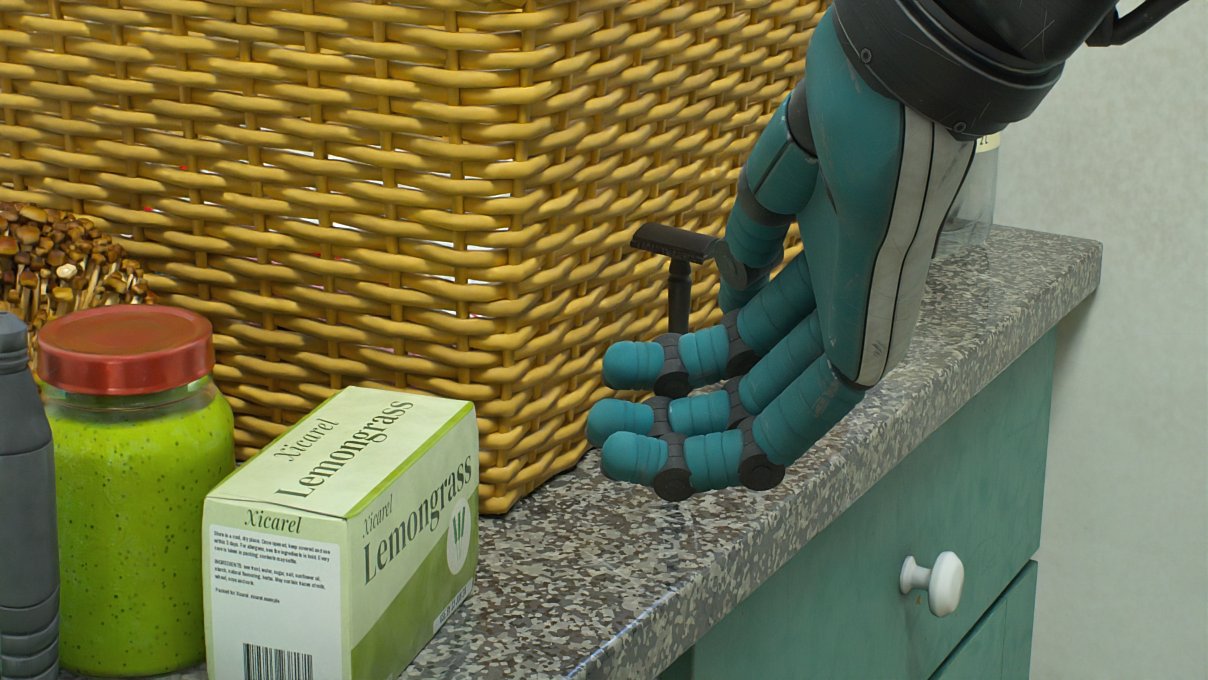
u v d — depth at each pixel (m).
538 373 0.883
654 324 1.002
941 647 1.223
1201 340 1.341
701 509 0.900
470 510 0.800
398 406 0.792
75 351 0.709
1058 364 1.395
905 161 0.520
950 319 1.178
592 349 0.935
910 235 0.540
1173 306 1.345
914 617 1.167
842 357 0.574
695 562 0.847
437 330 0.861
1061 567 1.427
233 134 0.874
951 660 1.252
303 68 0.844
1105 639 1.423
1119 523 1.398
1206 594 1.378
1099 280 1.357
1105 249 1.360
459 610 0.798
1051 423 1.407
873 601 1.098
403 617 0.740
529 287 0.861
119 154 0.906
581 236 0.894
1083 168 1.355
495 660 0.758
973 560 1.257
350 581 0.692
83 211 0.935
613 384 0.646
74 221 0.843
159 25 0.878
